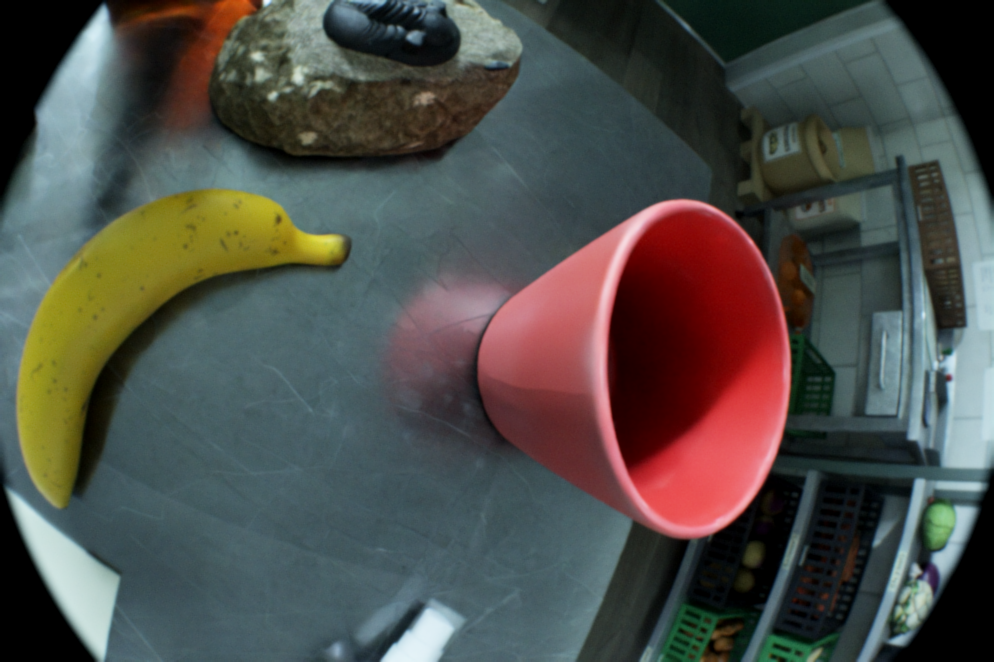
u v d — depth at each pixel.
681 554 1.505
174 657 0.120
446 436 0.190
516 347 0.154
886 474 0.867
